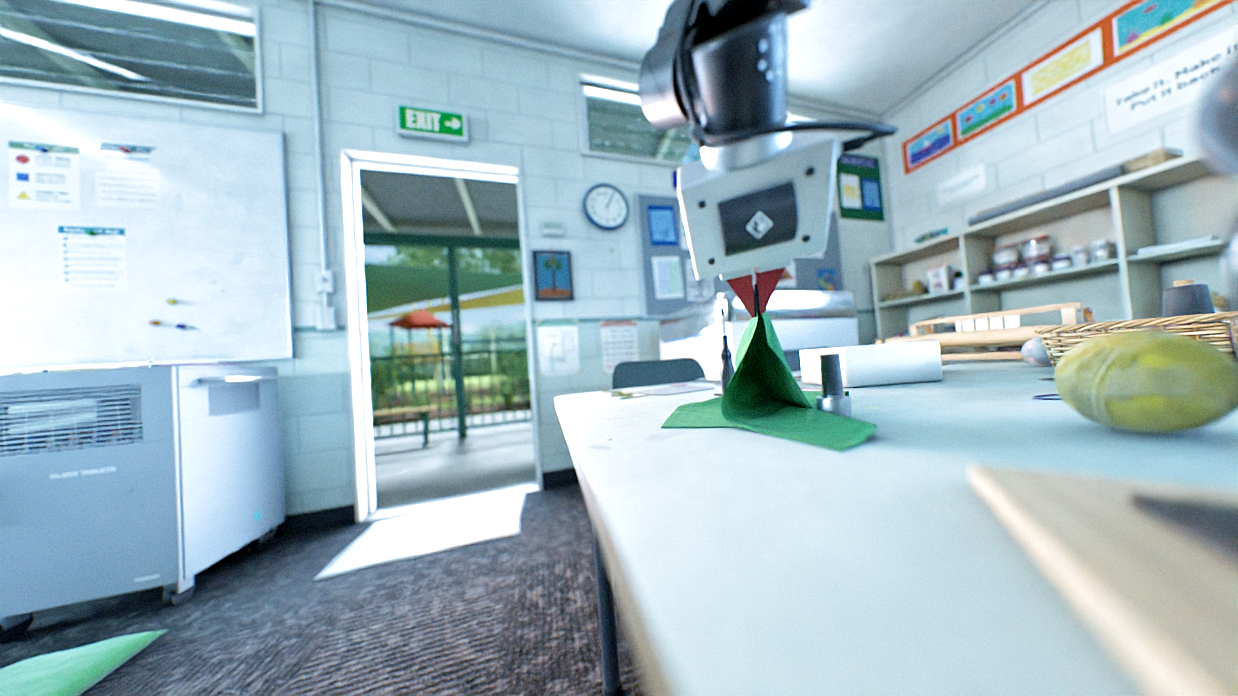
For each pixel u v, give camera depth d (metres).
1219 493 0.106
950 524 0.118
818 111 2.674
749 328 0.344
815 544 0.110
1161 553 0.080
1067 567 0.080
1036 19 1.982
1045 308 0.785
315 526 1.561
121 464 1.019
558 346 1.952
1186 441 0.181
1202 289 0.700
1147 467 0.152
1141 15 1.646
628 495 0.164
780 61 0.183
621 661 0.759
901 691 0.063
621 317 2.080
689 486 0.170
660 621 0.084
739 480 0.173
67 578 0.974
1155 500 0.098
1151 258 1.535
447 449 3.058
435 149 1.804
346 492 1.610
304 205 1.615
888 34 2.104
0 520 0.940
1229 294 1.476
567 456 1.938
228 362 1.482
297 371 1.575
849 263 2.696
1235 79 0.077
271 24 1.610
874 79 2.454
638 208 2.138
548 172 1.985
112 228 1.399
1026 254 1.987
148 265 1.427
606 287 2.060
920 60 2.318
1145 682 0.061
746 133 0.196
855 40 2.129
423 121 1.752
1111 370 0.194
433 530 1.469
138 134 1.438
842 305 1.361
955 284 2.218
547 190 1.978
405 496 1.922
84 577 0.984
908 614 0.080
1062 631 0.073
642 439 0.278
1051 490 0.116
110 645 0.847
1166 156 1.475
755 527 0.125
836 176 2.696
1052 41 1.928
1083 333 0.474
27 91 1.353
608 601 0.686
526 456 2.608
